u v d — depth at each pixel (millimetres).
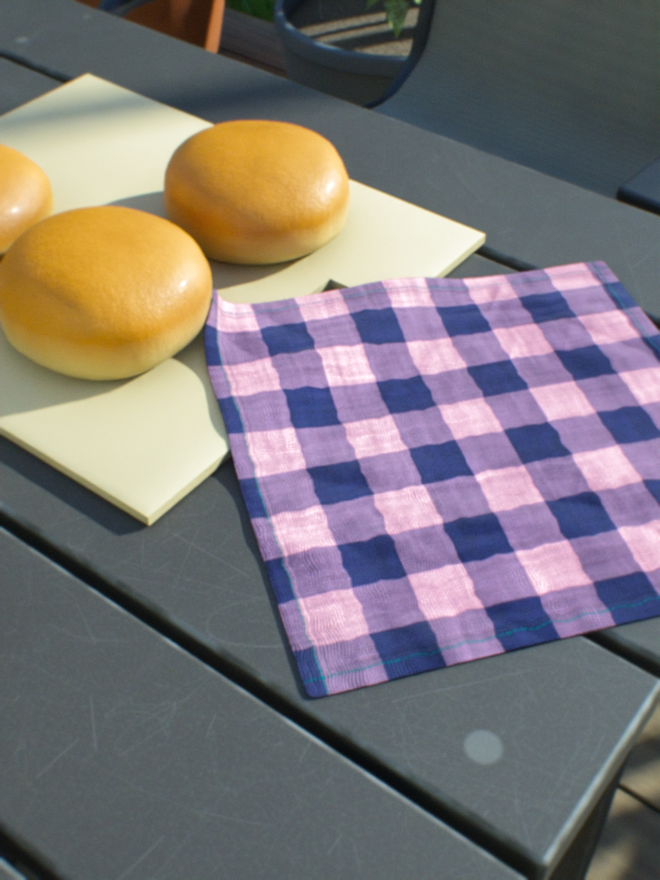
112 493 474
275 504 478
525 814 380
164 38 801
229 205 564
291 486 485
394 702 411
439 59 1405
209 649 429
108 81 753
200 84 752
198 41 2188
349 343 545
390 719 405
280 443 500
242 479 486
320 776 389
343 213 593
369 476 491
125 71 764
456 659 423
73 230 526
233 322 552
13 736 398
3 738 397
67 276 504
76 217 536
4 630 431
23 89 743
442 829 376
